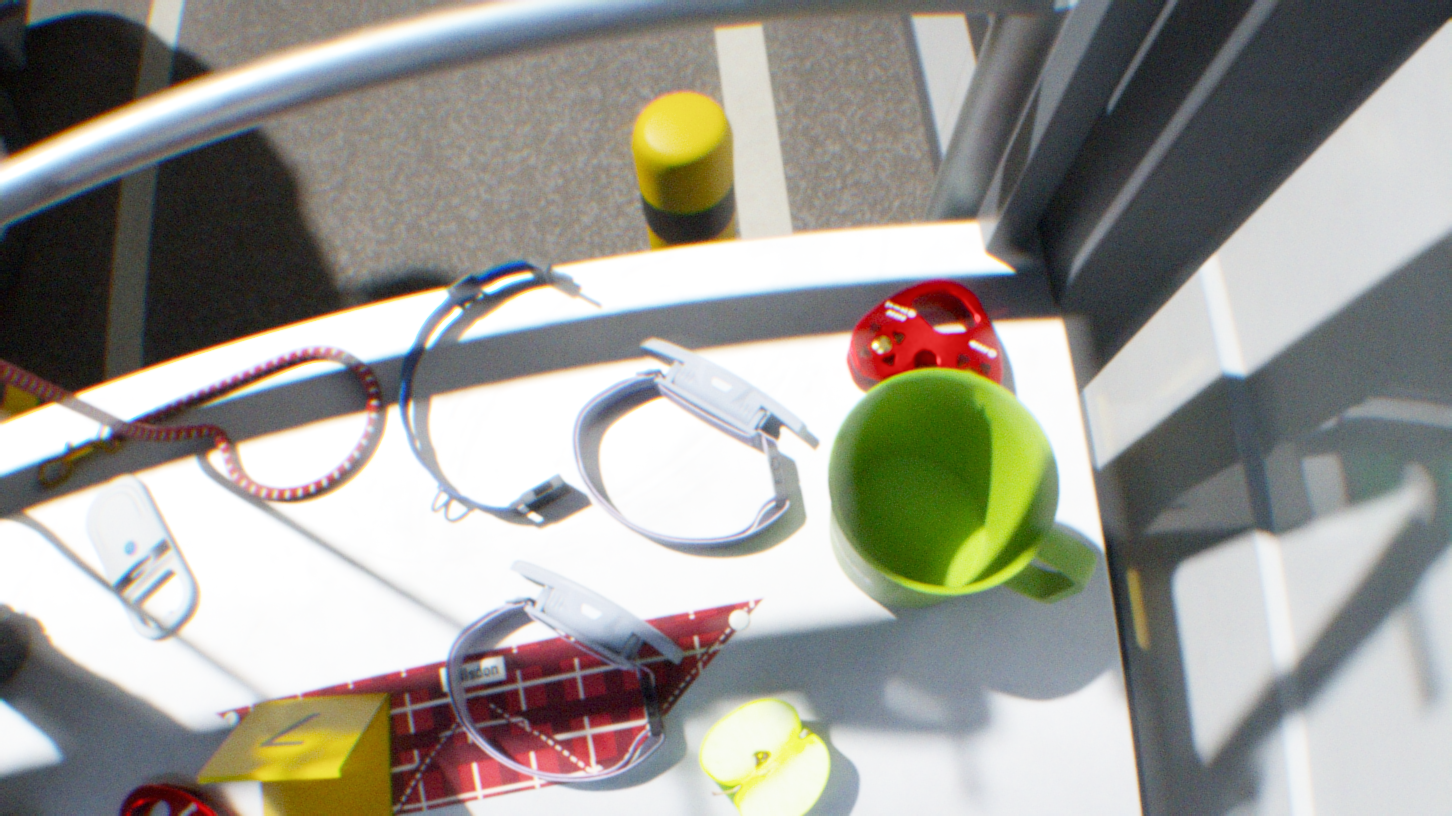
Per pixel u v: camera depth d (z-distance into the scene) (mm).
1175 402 1046
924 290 706
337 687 717
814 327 731
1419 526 694
